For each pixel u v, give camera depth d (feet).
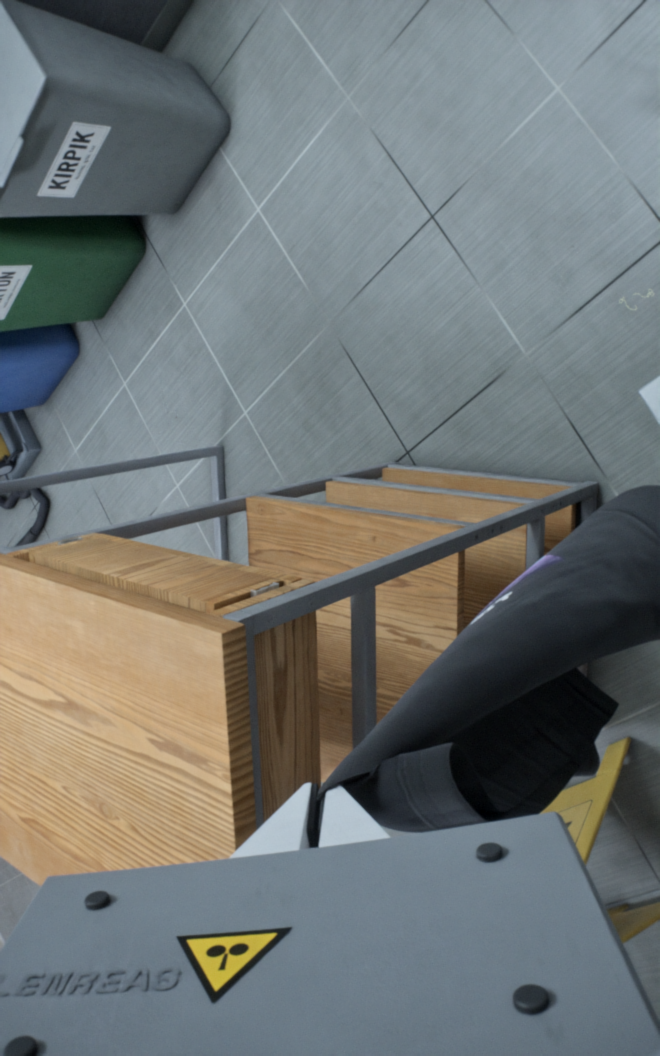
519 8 4.871
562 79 4.796
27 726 3.645
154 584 3.177
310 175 6.112
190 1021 0.469
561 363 5.152
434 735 0.978
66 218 6.794
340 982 0.486
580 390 5.105
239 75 6.371
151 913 0.594
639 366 4.842
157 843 3.146
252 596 3.070
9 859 4.072
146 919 0.586
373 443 6.182
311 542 4.623
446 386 5.707
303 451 6.627
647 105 4.517
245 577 3.248
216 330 7.008
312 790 0.897
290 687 3.165
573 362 5.101
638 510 1.506
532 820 0.637
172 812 3.038
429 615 4.206
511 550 4.663
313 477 6.608
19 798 3.847
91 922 0.591
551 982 0.453
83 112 5.447
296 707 3.207
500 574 4.734
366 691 3.420
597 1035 0.405
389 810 0.908
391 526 4.260
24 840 3.908
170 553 3.648
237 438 7.068
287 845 0.757
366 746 0.946
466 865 0.592
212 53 6.509
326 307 6.236
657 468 4.880
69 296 7.297
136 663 3.004
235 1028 0.458
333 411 6.367
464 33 5.131
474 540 3.974
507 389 5.421
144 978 0.515
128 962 0.536
